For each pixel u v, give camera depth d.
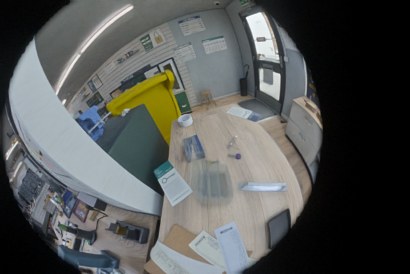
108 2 0.382
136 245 0.250
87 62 1.561
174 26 1.490
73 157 0.156
